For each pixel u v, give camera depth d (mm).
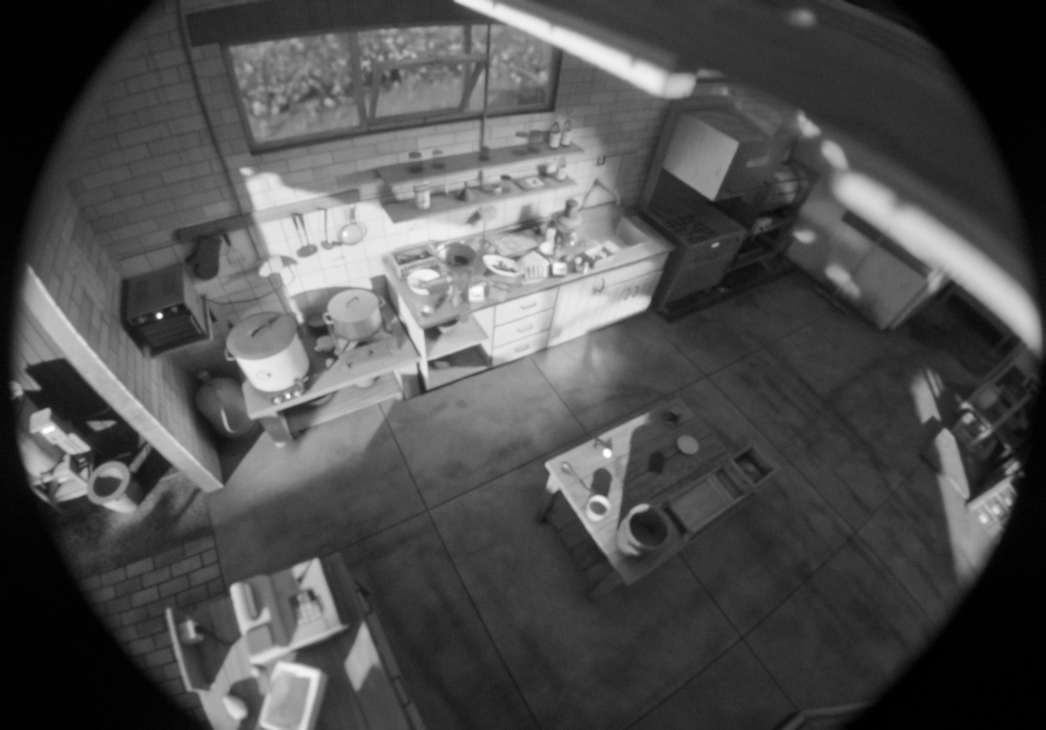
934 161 562
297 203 2492
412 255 3133
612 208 3902
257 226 2476
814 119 698
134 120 1771
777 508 3045
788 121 4326
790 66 696
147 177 1982
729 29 761
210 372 3032
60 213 1641
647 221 3977
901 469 3340
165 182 2048
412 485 2929
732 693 2234
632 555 1935
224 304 2713
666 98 3332
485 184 3079
